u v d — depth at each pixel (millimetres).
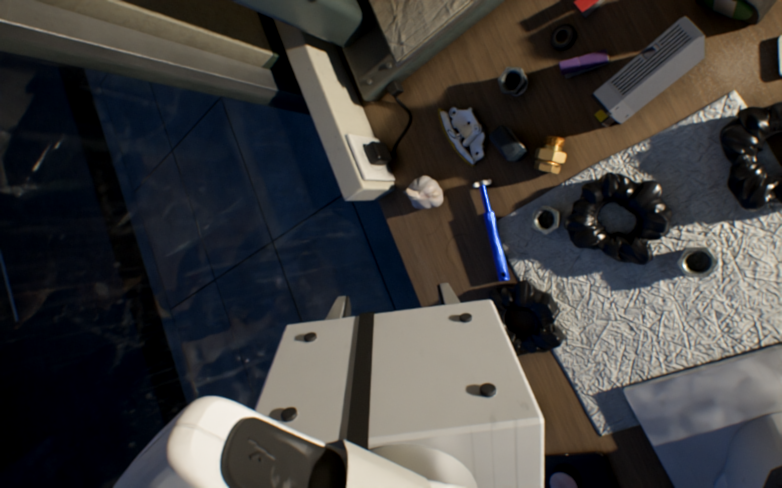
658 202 528
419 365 177
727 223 514
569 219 585
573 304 619
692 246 535
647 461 585
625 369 589
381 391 166
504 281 674
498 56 648
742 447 495
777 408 492
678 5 521
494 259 664
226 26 702
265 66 787
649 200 530
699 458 539
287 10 613
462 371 171
